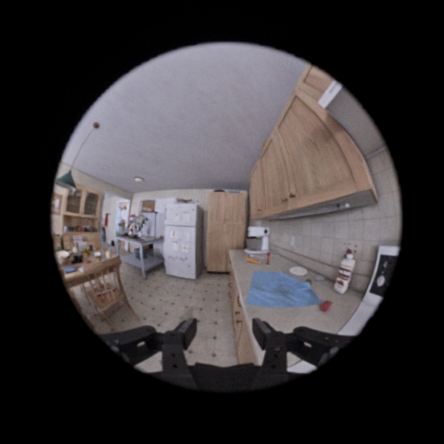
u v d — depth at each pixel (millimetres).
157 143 865
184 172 1758
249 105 480
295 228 791
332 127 110
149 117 442
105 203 2477
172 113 502
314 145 250
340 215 325
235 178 2053
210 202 2218
